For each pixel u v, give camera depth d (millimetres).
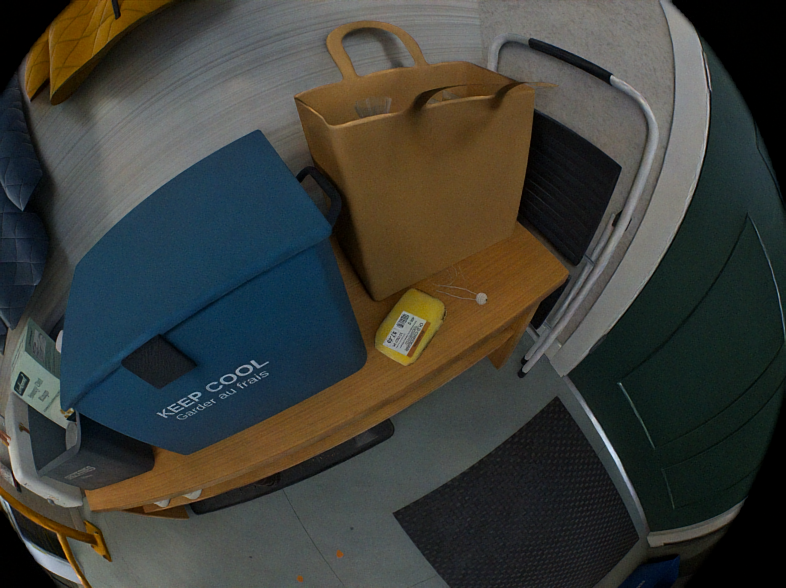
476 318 496
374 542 674
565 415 777
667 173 248
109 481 353
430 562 608
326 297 307
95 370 201
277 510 752
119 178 346
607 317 562
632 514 476
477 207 466
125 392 240
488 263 550
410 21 379
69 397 187
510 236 577
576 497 615
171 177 417
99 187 326
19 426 230
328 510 745
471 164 393
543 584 448
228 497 772
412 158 346
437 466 783
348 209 377
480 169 406
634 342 506
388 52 428
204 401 329
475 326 489
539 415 799
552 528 580
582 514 571
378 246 434
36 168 146
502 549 586
